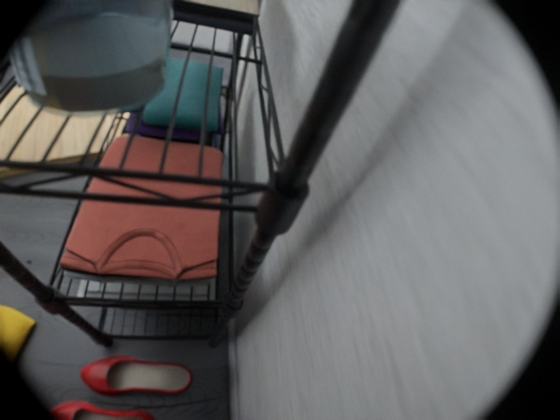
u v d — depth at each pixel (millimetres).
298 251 270
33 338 522
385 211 148
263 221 191
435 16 116
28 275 255
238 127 845
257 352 396
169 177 158
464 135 102
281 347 295
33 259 626
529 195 76
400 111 141
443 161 112
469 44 99
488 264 89
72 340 550
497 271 85
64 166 142
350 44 100
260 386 364
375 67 165
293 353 260
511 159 83
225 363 614
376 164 159
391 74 150
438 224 113
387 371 132
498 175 87
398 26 143
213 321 666
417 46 129
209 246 371
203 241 373
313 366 215
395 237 139
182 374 494
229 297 350
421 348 113
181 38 1493
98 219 352
